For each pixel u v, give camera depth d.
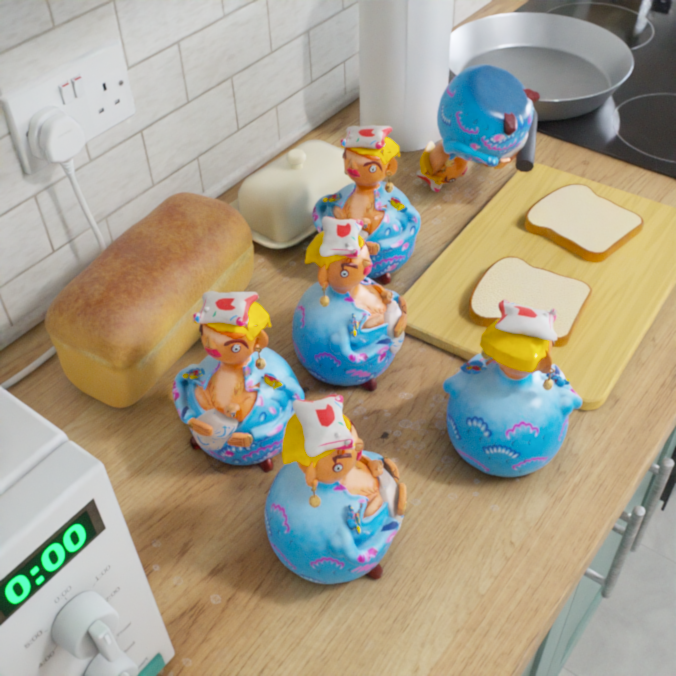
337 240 0.760
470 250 0.979
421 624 0.676
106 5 0.842
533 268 0.934
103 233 0.971
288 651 0.664
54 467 0.474
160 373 0.842
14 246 0.876
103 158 0.924
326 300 0.789
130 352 0.773
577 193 1.029
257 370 0.751
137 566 0.549
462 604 0.687
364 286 0.828
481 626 0.673
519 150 1.020
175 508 0.761
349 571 0.670
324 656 0.660
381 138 0.875
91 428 0.829
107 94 0.879
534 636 0.666
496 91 0.962
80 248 0.952
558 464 0.782
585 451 0.792
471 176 1.111
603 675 1.553
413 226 0.935
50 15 0.796
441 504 0.756
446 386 0.761
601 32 1.286
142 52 0.905
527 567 0.709
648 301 0.910
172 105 0.974
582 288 0.908
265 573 0.712
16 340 0.920
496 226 1.009
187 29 0.943
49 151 0.816
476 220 1.019
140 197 0.995
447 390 0.763
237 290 0.913
